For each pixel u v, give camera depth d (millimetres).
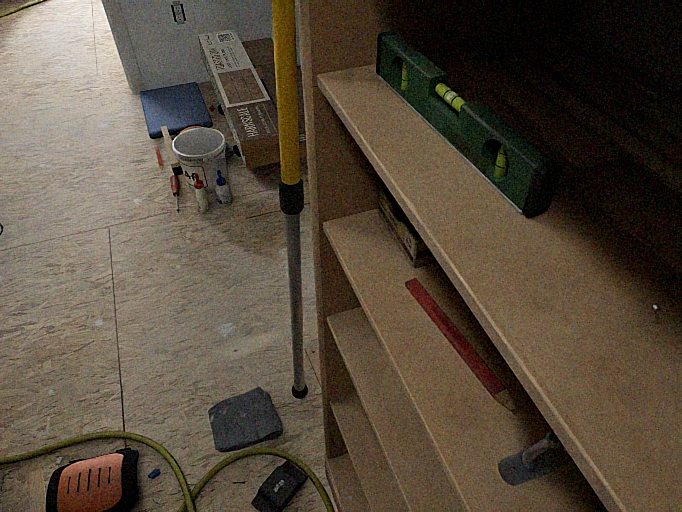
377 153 402
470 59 512
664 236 334
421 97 426
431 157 399
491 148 374
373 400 678
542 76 481
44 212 1908
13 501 1199
